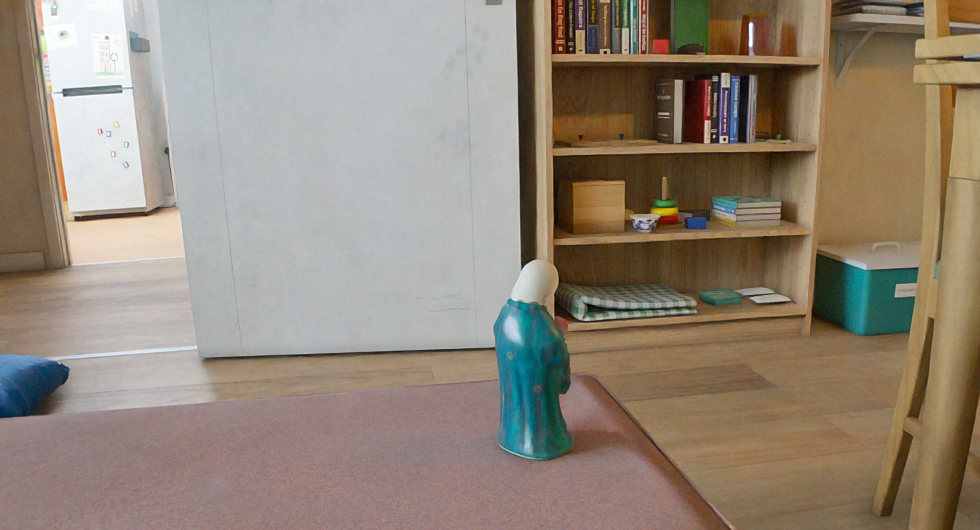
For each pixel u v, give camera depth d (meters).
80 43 5.152
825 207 2.560
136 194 5.506
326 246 2.175
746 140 2.242
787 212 2.372
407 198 2.147
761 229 2.228
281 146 2.091
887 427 1.676
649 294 2.360
